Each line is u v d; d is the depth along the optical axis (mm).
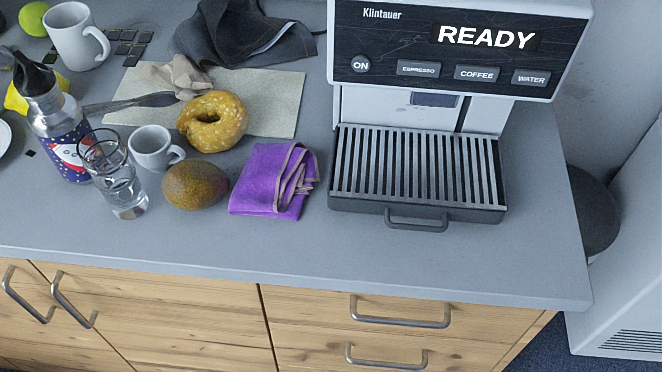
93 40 887
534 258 711
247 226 734
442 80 567
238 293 816
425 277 692
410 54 543
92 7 1031
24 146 815
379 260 706
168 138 754
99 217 739
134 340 1068
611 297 1321
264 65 929
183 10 1027
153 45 962
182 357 1130
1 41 967
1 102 872
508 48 523
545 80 547
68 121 676
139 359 1180
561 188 782
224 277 715
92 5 1035
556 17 489
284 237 725
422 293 695
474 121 776
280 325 912
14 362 1338
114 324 999
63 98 674
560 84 558
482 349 915
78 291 880
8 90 807
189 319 933
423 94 622
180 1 1044
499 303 699
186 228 731
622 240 1292
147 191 767
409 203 709
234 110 793
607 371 1527
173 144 821
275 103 871
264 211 737
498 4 489
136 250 709
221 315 901
